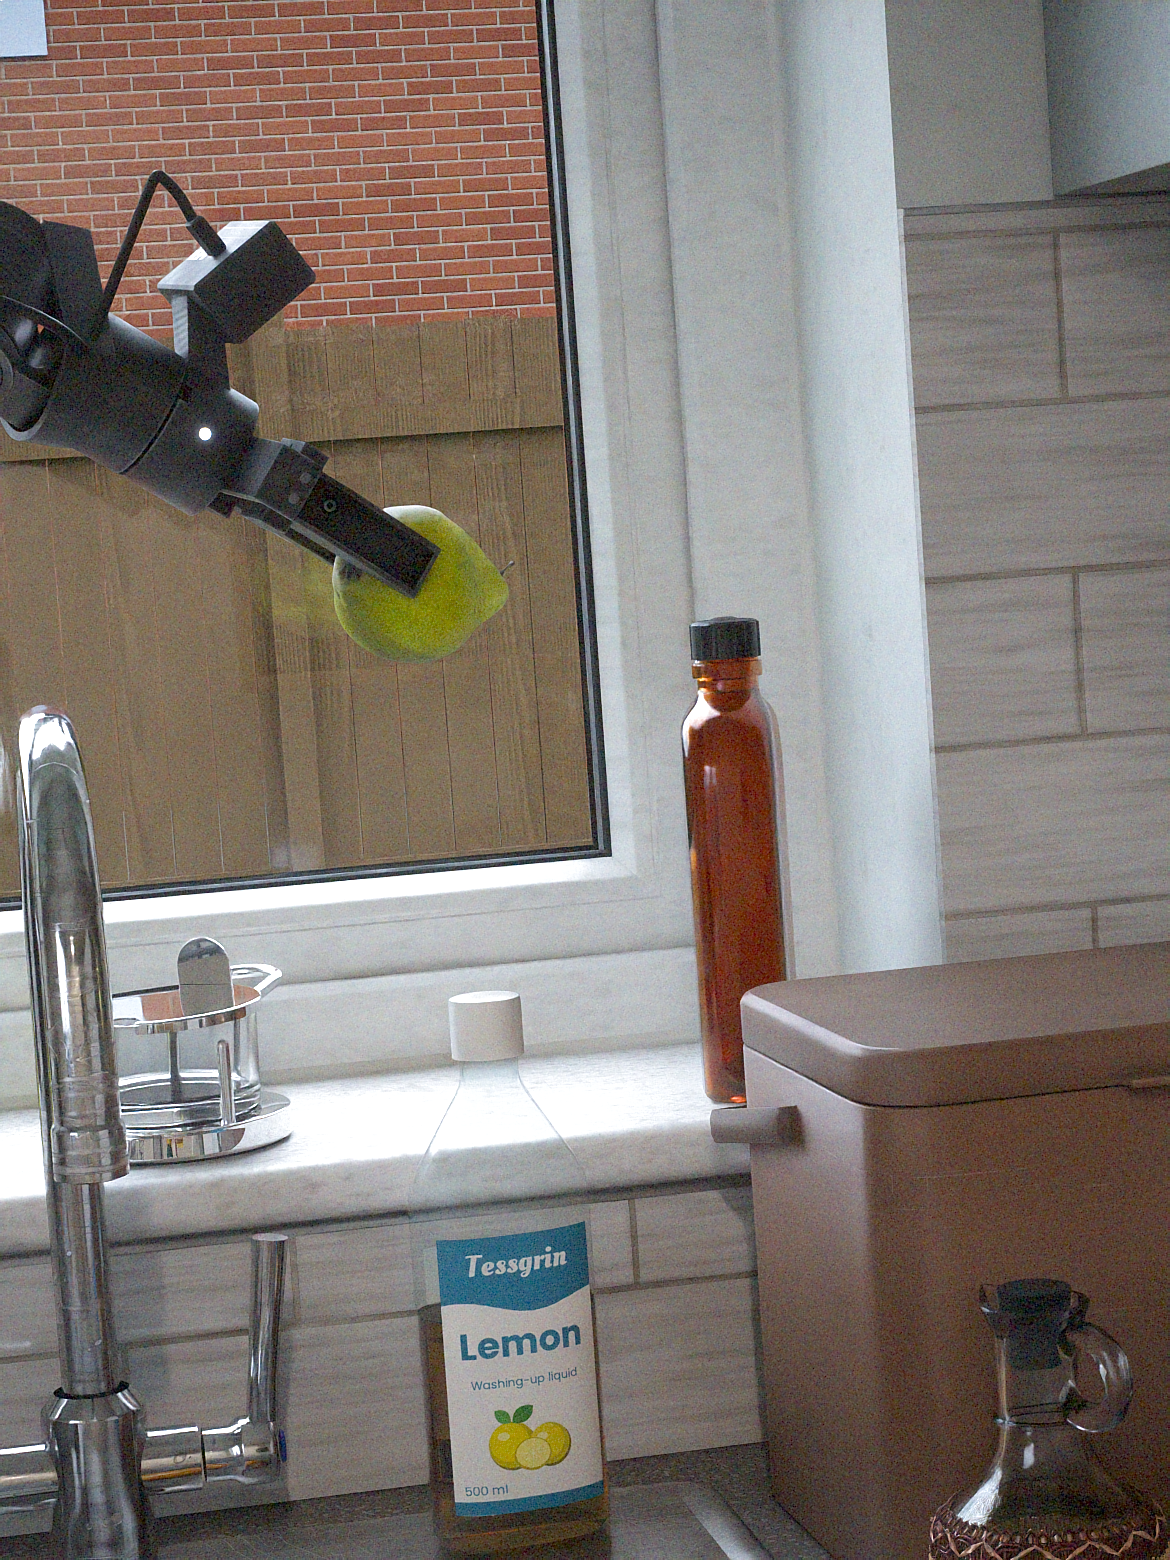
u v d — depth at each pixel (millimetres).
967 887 1508
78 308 1418
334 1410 1468
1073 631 1510
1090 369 1503
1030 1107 1242
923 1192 1238
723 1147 1467
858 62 1528
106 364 1416
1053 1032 1251
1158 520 1514
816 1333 1328
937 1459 1247
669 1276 1494
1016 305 1494
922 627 1503
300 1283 1461
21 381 1413
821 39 1584
